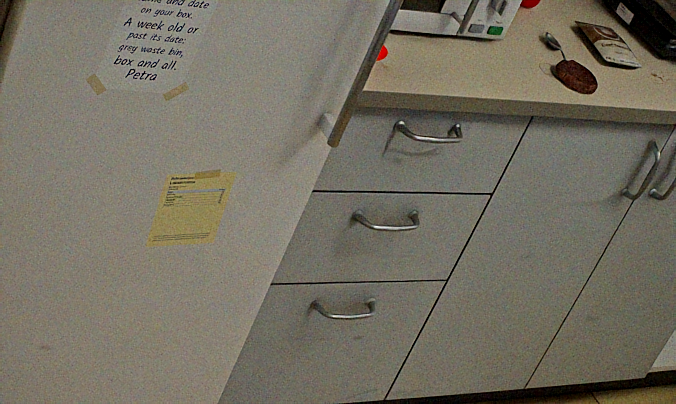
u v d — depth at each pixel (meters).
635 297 3.506
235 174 2.546
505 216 3.099
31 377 2.646
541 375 3.540
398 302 3.127
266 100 2.471
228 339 2.810
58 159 2.359
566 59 3.082
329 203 2.847
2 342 2.560
